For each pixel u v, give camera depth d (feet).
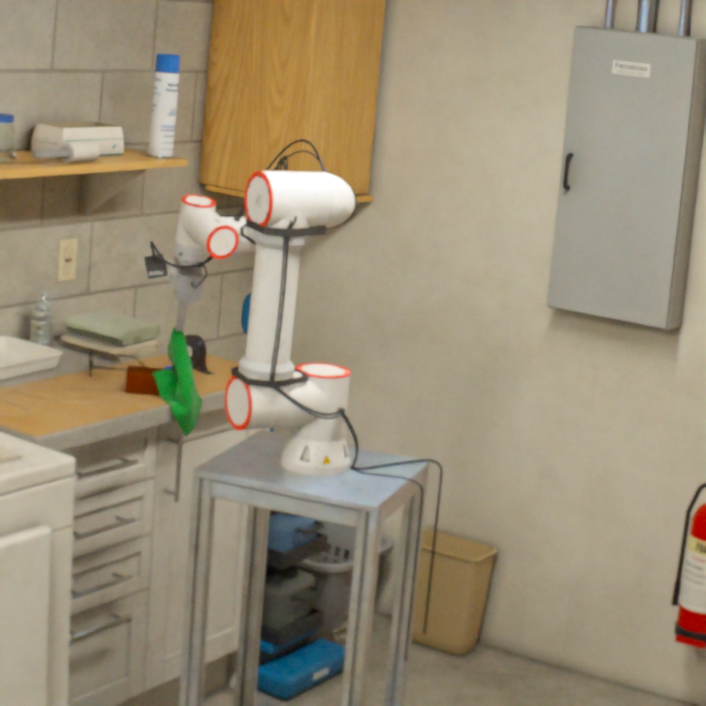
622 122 14.151
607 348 14.623
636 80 14.076
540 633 14.988
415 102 15.679
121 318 13.807
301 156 14.800
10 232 13.315
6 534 9.984
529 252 15.041
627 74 14.120
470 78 15.357
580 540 14.767
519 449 15.106
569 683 14.478
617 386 14.570
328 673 14.099
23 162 12.606
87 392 12.220
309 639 14.442
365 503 10.426
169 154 13.818
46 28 13.425
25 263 13.509
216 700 13.456
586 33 14.327
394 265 15.822
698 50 13.811
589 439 14.720
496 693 14.146
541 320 14.978
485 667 14.736
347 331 16.121
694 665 14.142
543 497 14.972
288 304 10.712
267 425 10.769
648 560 14.399
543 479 14.972
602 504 14.648
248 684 11.926
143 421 11.863
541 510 14.984
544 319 14.962
